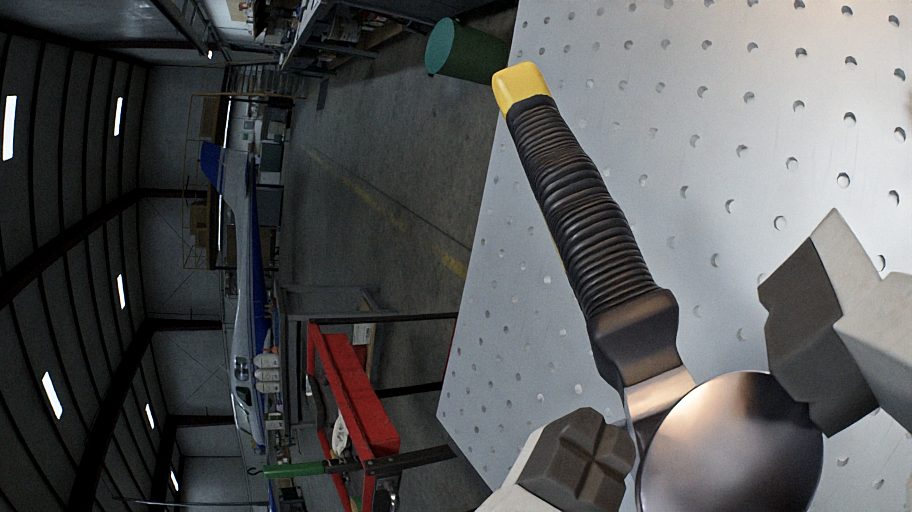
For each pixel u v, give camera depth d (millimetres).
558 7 461
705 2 273
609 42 390
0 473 2066
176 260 13915
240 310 7786
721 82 273
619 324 75
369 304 3062
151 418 11793
